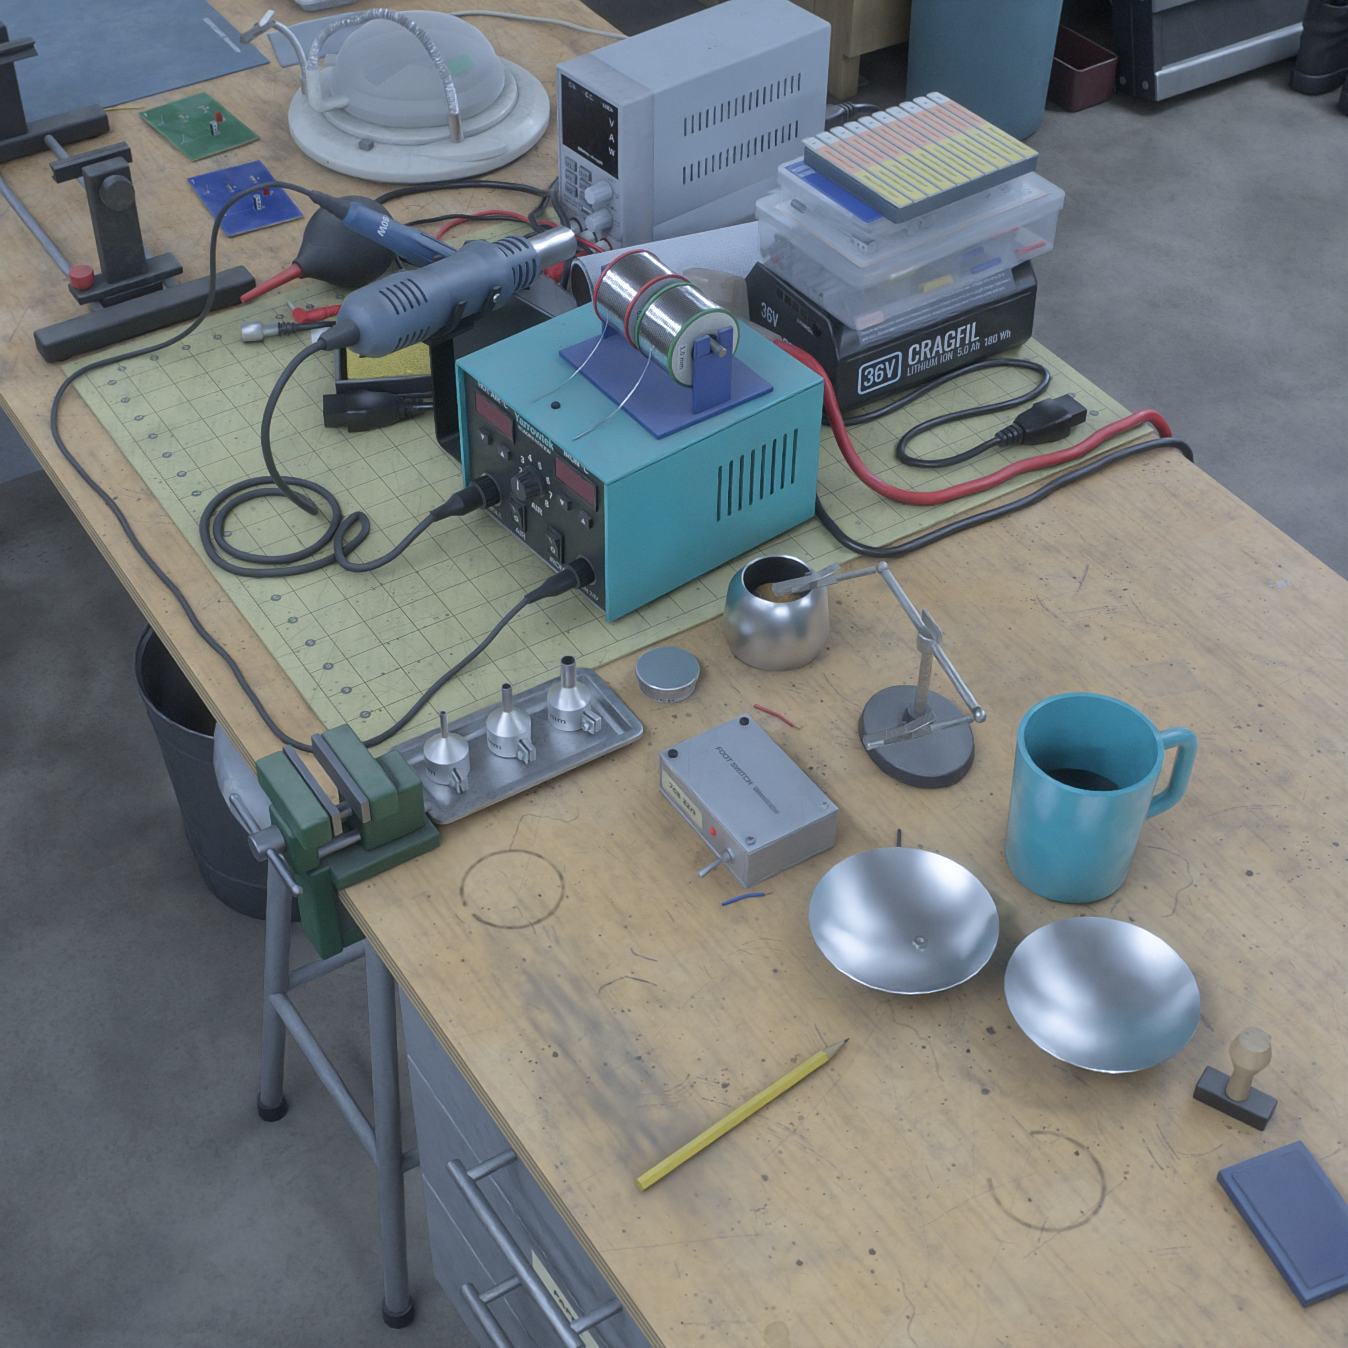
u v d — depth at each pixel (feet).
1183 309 10.429
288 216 5.608
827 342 4.863
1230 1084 3.558
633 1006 3.743
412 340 4.483
